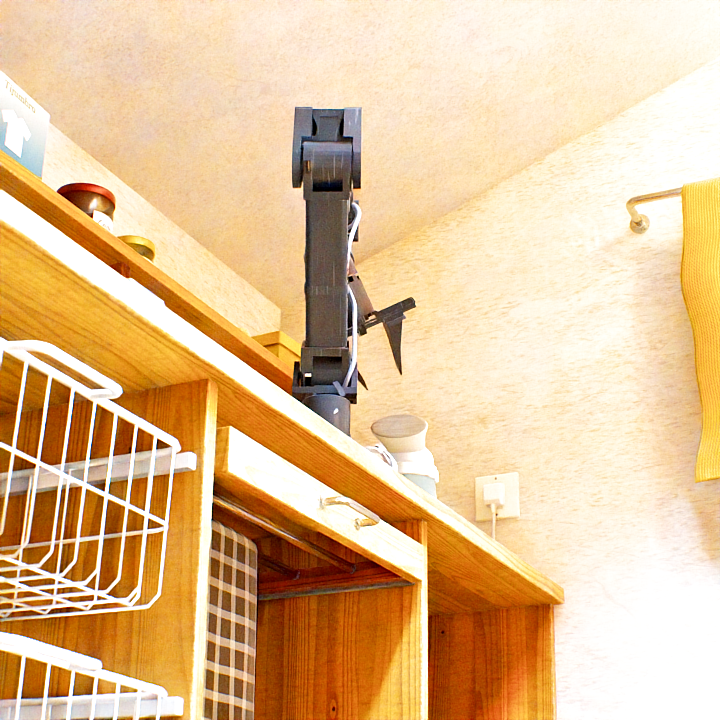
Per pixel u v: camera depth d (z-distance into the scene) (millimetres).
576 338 2552
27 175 1808
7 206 1136
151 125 2304
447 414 2613
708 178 2549
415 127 2525
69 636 1393
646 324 2500
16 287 1241
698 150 2580
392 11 2260
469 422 2586
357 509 1614
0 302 1271
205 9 2129
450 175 2678
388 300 2764
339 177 1700
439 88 2457
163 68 2204
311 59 2295
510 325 2622
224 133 2377
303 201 2601
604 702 2283
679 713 2221
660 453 2400
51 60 2113
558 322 2580
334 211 1711
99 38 2108
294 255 2733
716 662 2225
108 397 1245
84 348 1368
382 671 1839
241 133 2391
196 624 1334
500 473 2521
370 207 2682
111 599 1298
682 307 2480
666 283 2511
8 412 1537
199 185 2469
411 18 2288
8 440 1524
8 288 1243
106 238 1957
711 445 2249
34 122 2010
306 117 1743
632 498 2392
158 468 1404
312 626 1909
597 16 2426
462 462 2563
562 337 2565
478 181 2722
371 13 2249
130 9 2080
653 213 2574
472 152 2640
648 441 2417
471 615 2419
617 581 2350
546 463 2488
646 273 2536
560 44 2459
